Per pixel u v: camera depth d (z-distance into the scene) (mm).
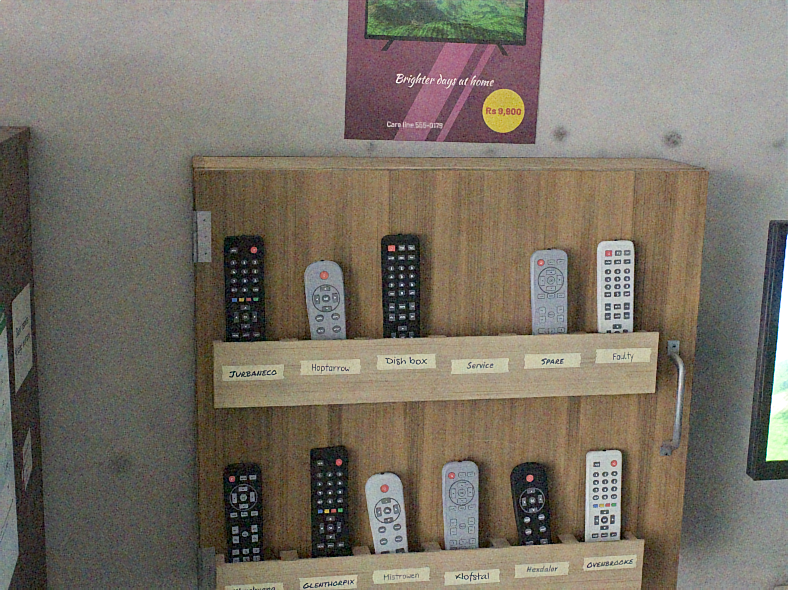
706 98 1567
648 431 1486
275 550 1428
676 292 1453
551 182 1393
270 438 1397
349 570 1400
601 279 1409
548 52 1515
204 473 1391
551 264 1394
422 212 1372
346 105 1480
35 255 1451
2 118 1410
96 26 1408
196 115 1451
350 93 1478
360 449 1421
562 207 1402
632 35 1530
